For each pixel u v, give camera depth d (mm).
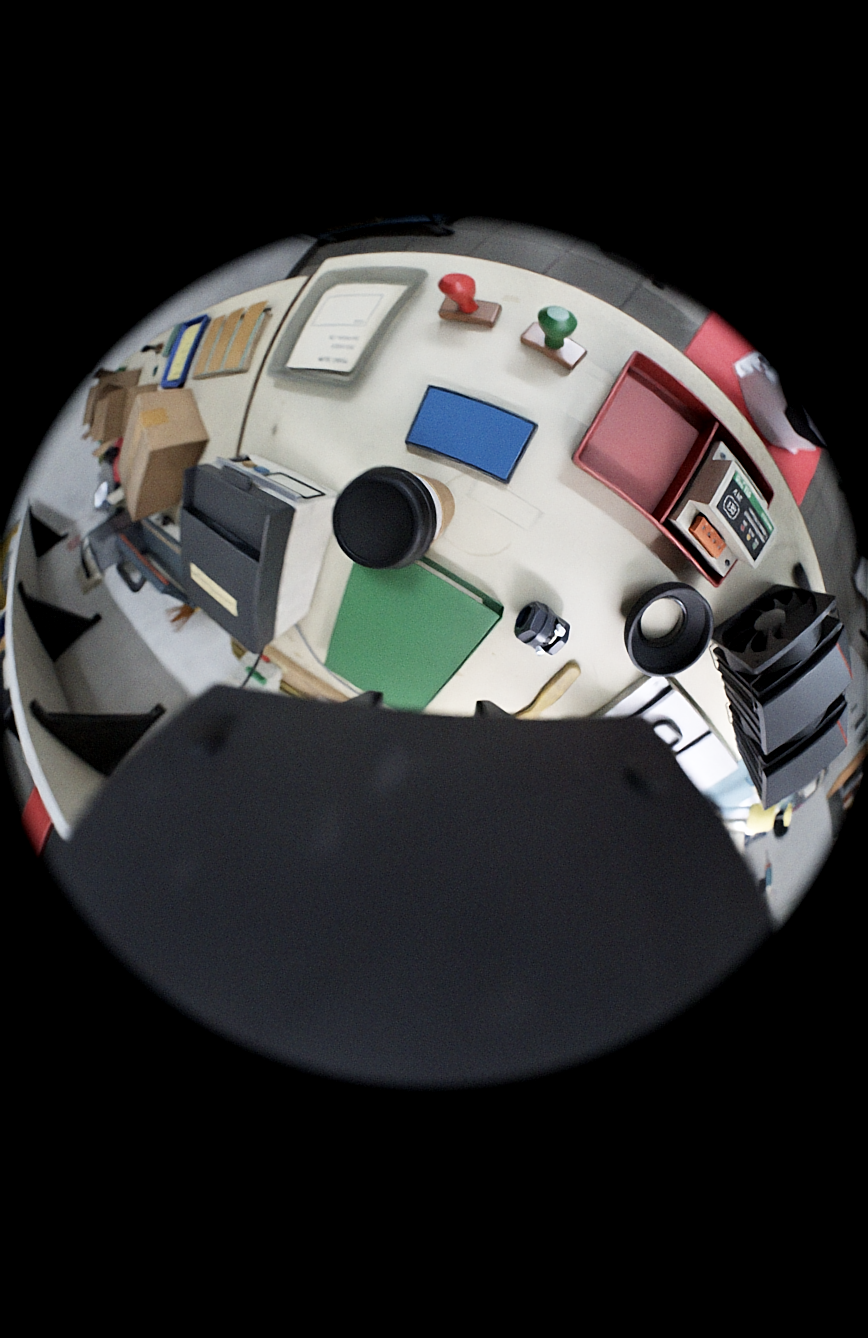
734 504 84
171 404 161
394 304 96
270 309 98
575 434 148
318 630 363
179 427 193
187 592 247
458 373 141
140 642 392
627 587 206
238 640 258
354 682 362
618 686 267
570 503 185
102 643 319
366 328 114
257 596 208
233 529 190
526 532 212
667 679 229
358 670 344
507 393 143
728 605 165
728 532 99
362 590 269
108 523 298
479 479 197
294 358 138
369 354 139
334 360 140
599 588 217
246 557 183
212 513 186
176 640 454
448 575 257
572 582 224
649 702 247
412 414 174
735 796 294
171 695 383
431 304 93
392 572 247
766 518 71
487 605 263
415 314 104
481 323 99
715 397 60
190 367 148
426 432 173
